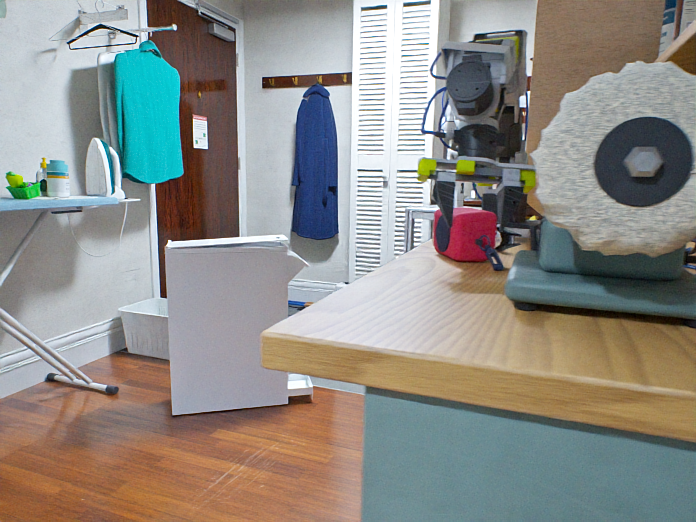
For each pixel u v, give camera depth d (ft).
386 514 1.232
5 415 6.778
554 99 4.366
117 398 7.346
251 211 13.038
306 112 11.715
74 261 8.318
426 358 1.092
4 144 7.090
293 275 6.946
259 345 6.973
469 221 2.218
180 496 5.155
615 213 1.138
